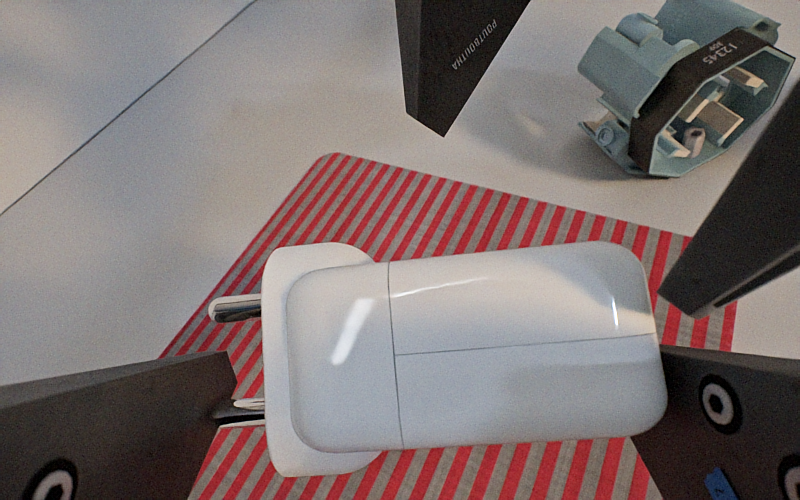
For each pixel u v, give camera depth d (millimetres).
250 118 420
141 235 352
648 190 279
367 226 305
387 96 396
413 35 88
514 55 395
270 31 522
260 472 222
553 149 317
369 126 376
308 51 475
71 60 421
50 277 344
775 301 224
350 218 313
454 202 302
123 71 466
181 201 367
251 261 308
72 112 435
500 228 282
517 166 314
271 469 222
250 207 345
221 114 435
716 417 60
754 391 54
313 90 427
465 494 198
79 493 53
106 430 58
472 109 362
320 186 339
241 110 432
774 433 51
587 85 351
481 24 92
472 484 200
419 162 337
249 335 272
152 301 308
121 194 390
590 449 199
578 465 196
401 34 91
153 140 432
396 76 412
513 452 205
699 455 65
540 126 334
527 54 391
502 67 388
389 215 307
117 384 61
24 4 379
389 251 289
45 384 57
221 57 507
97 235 363
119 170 412
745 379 55
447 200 305
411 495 202
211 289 304
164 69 505
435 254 280
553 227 274
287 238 314
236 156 389
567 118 333
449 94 99
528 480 197
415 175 326
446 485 202
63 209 394
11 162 404
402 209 308
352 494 208
